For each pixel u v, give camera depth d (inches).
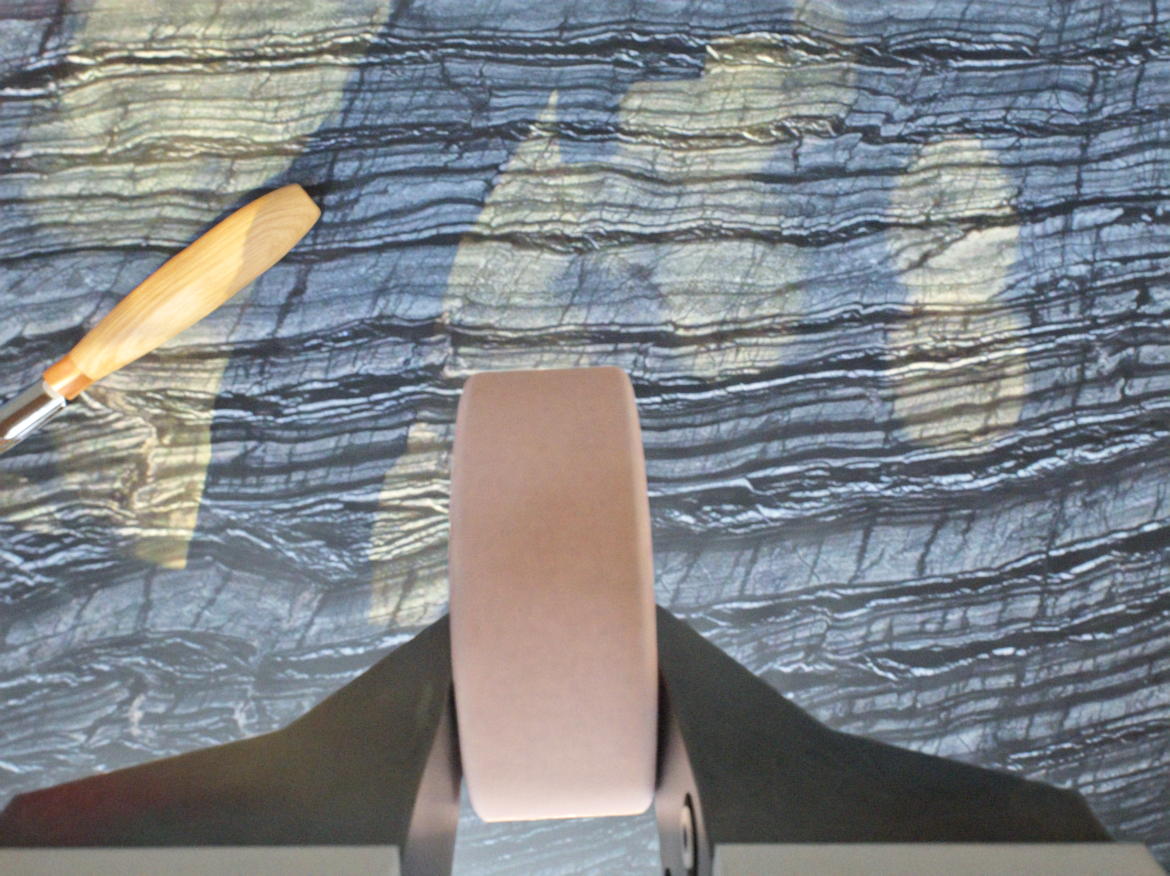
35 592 12.86
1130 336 15.47
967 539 14.71
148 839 2.84
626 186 14.61
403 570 13.54
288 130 14.01
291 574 13.33
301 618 13.28
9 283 13.25
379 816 2.94
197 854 2.67
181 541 13.18
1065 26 15.94
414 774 3.17
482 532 3.93
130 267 13.49
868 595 14.40
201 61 13.95
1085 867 2.70
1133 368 15.41
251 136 13.93
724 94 14.99
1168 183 15.87
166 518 13.19
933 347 14.99
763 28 15.20
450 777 3.97
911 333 14.97
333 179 14.02
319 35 14.23
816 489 14.48
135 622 12.99
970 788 3.13
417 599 13.52
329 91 14.15
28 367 13.17
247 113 13.96
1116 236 15.63
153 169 13.69
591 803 4.31
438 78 14.40
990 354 15.10
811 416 14.60
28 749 12.64
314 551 13.40
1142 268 15.63
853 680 14.23
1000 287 15.26
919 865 2.69
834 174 15.09
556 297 14.27
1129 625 14.91
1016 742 14.46
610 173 14.60
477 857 13.24
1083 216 15.59
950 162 15.38
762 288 14.72
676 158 14.76
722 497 14.27
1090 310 15.42
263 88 14.03
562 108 14.61
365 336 13.83
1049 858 2.73
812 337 14.74
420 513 13.65
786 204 14.92
